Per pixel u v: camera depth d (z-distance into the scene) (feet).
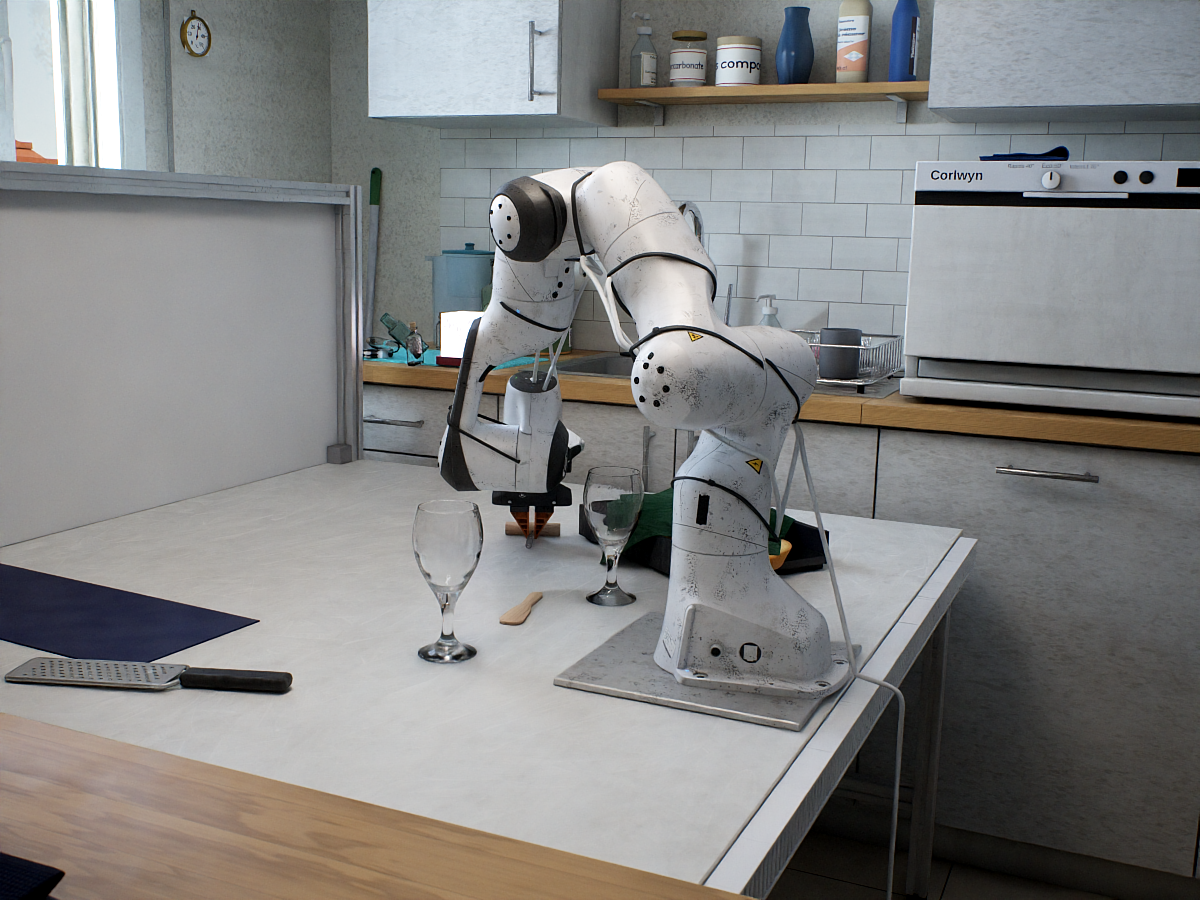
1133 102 7.520
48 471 6.518
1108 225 7.013
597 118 9.701
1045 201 7.175
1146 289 6.982
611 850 3.375
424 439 8.951
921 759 7.342
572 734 4.141
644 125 9.975
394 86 9.590
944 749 7.725
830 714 4.394
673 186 9.921
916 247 7.462
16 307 6.240
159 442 7.224
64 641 4.903
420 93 9.507
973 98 7.888
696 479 4.553
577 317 10.437
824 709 4.412
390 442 9.075
